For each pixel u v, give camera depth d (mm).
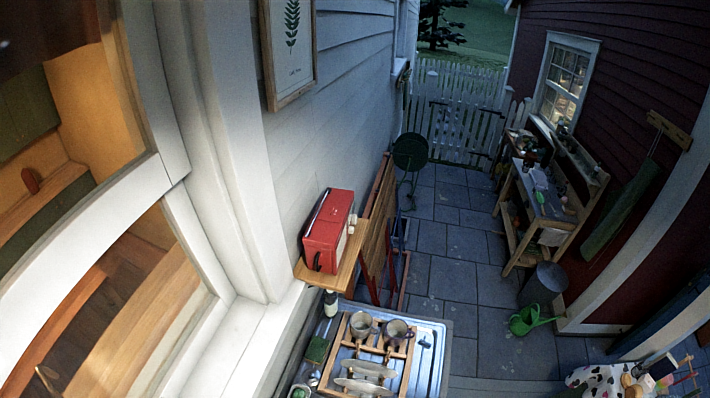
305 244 616
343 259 711
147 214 1952
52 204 1545
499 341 1633
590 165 1405
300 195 677
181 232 403
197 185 385
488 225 2648
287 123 534
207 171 357
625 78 1115
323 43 602
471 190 3149
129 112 335
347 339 879
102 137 1522
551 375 1333
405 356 822
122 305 1302
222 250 485
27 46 159
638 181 954
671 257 870
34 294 132
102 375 609
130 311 866
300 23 445
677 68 627
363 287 2085
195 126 312
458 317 1834
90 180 1969
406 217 2690
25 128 1257
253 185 413
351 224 788
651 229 865
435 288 2062
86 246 201
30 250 144
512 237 2180
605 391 655
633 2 845
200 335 465
